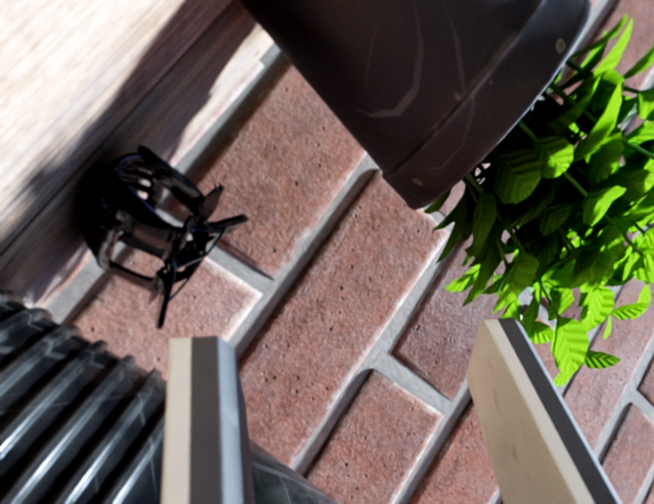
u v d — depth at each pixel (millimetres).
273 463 199
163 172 200
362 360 376
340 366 366
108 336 296
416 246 390
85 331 290
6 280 194
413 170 223
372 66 197
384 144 222
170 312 311
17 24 103
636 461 534
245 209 327
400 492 400
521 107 202
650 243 262
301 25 195
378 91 203
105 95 160
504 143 258
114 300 296
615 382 513
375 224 372
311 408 358
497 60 196
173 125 250
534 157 228
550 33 201
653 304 534
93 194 192
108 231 199
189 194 206
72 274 275
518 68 198
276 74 334
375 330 378
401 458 395
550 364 465
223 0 193
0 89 112
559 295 273
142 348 305
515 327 114
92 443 143
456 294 411
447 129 205
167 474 73
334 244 358
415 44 192
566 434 96
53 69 125
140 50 160
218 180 318
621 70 485
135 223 192
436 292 402
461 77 197
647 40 500
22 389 138
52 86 129
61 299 285
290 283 347
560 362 248
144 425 157
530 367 106
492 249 277
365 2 185
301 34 197
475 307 422
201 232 226
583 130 266
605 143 244
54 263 233
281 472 198
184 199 210
